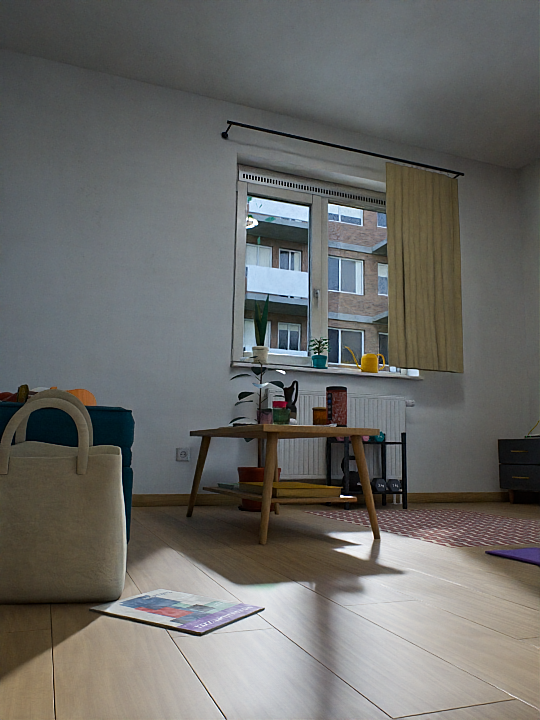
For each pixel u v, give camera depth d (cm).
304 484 250.5
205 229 377.0
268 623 110.3
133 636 101.0
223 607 119.2
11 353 325.5
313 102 395.0
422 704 75.6
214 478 355.8
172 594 129.2
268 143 402.5
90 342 341.4
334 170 418.5
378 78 368.6
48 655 90.9
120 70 365.6
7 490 123.6
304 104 397.4
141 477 340.7
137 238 360.3
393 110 402.4
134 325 352.0
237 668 86.9
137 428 343.9
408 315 401.1
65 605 120.3
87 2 310.6
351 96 387.6
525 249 466.9
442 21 319.3
